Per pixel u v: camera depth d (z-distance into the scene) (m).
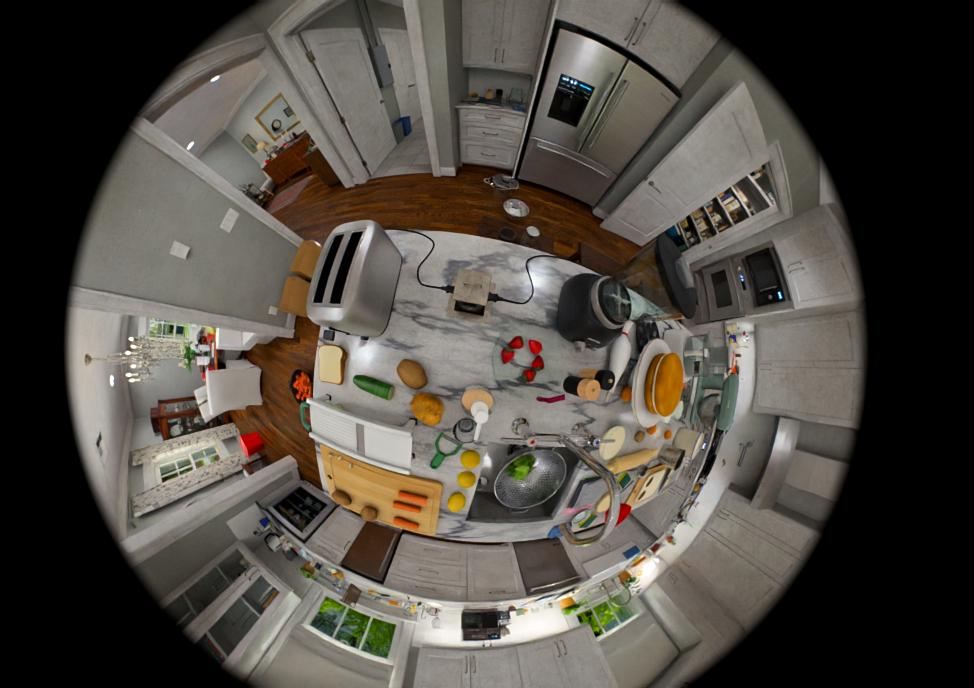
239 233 0.395
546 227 1.475
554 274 0.517
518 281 0.515
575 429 0.483
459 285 0.409
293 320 1.390
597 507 0.452
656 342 0.399
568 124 0.518
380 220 1.480
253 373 1.249
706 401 0.373
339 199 1.510
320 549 0.524
